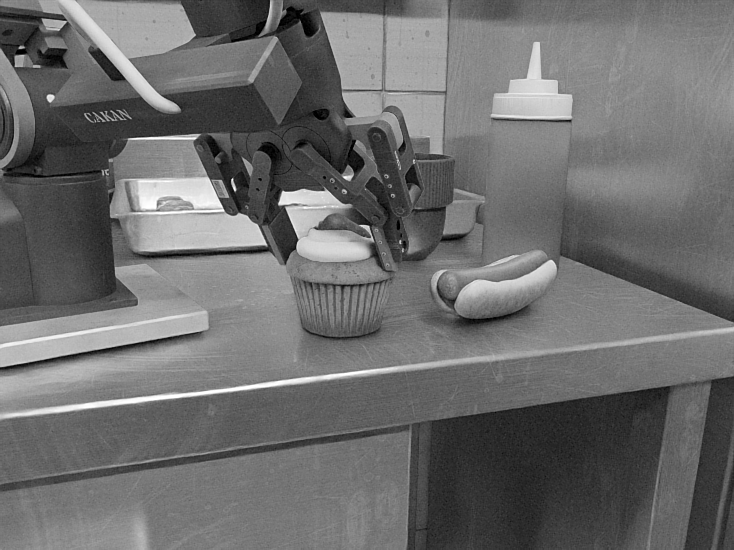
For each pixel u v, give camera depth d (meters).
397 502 0.432
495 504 0.927
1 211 0.405
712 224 0.535
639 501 0.524
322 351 0.415
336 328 0.433
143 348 0.415
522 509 0.857
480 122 0.893
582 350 0.433
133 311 0.433
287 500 0.405
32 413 0.333
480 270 0.469
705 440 0.557
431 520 1.161
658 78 0.580
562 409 0.755
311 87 0.348
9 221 0.407
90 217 0.426
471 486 0.997
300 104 0.348
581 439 0.724
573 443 0.739
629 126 0.619
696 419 0.497
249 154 0.404
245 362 0.396
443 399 0.408
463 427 1.010
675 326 0.471
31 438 0.335
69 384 0.362
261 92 0.268
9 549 0.359
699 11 0.533
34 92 0.388
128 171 0.860
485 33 0.864
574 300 0.529
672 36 0.562
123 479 0.369
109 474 0.366
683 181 0.561
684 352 0.461
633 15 0.604
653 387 0.461
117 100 0.298
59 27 0.816
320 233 0.428
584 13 0.670
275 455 0.395
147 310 0.435
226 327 0.455
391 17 0.940
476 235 0.773
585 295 0.543
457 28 0.939
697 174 0.546
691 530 0.579
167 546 0.388
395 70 0.961
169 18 0.851
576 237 0.708
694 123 0.545
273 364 0.394
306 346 0.423
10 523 0.355
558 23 0.712
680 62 0.555
